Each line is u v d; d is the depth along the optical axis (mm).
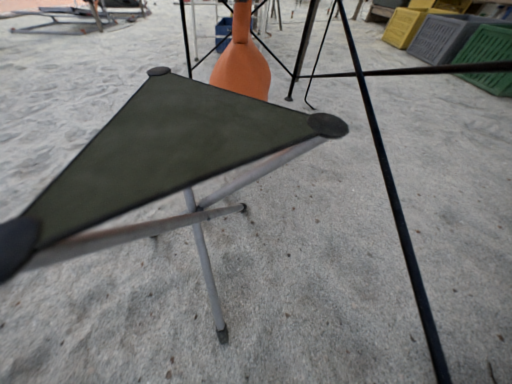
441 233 512
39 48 2002
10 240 116
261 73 585
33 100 1115
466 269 448
